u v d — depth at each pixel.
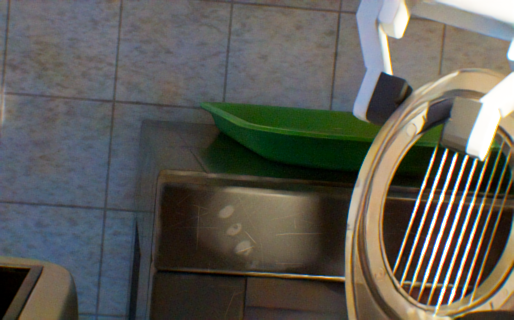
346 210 0.454
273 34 0.876
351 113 0.801
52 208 0.870
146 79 0.869
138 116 0.871
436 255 0.459
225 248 0.451
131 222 0.877
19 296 0.585
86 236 0.875
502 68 0.896
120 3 0.862
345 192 0.462
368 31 0.347
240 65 0.875
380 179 0.334
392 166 0.336
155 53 0.868
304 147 0.525
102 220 0.875
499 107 0.327
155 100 0.871
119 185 0.874
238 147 0.631
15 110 0.861
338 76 0.884
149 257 0.492
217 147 0.619
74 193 0.871
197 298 0.451
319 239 0.454
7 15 0.855
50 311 0.561
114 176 0.873
